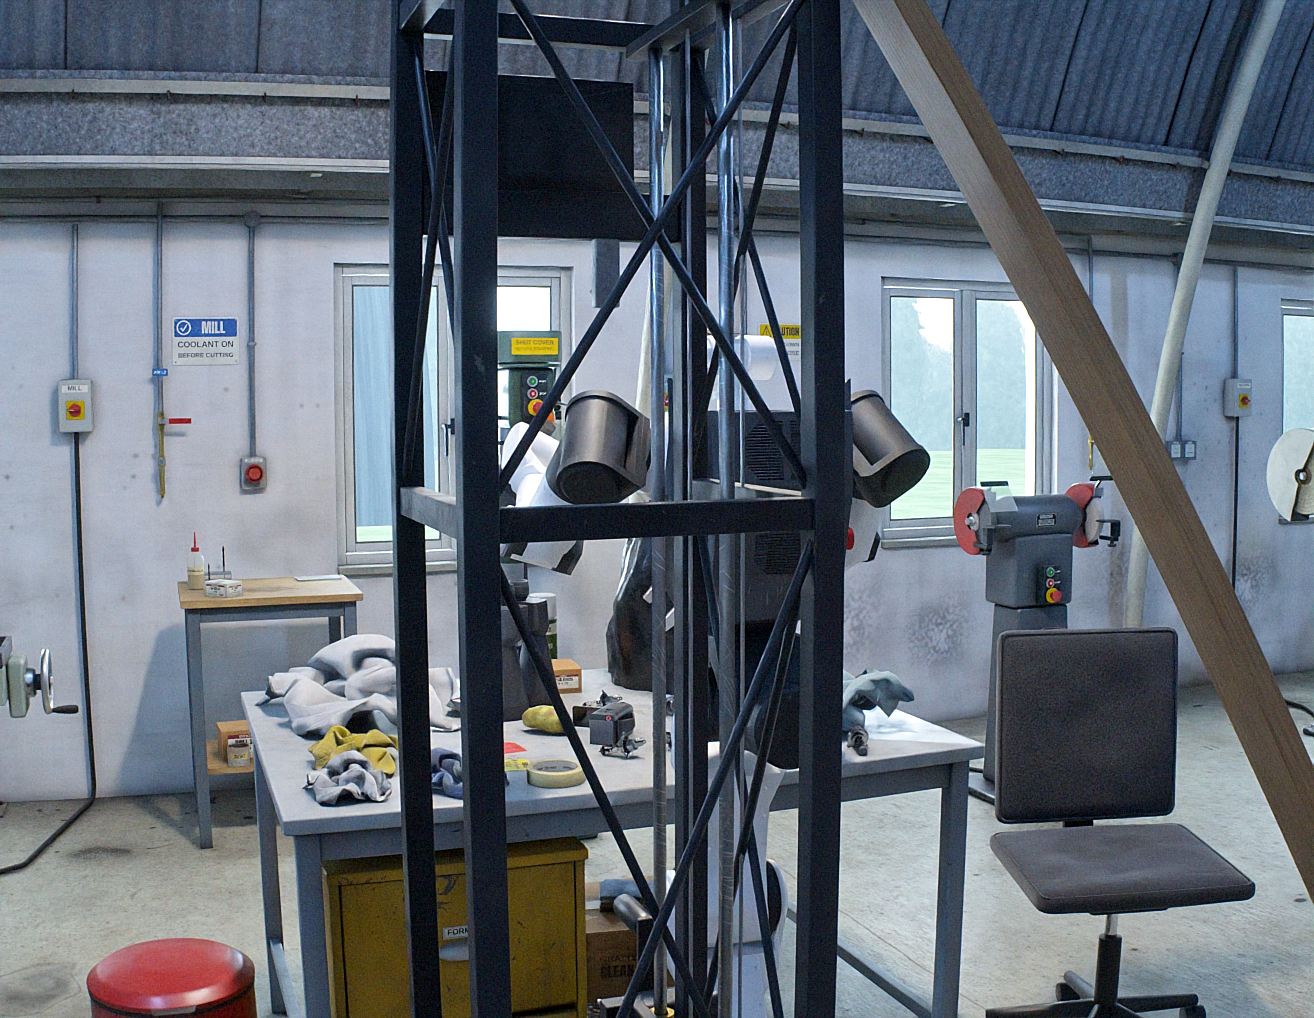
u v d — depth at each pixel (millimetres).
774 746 1852
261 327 4853
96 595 4697
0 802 4549
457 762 2328
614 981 2931
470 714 871
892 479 2039
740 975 1100
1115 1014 2762
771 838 4387
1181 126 5468
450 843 2238
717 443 1841
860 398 2098
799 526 948
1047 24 5025
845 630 5747
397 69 1073
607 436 1933
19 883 3812
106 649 4718
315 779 2251
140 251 4685
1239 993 3042
